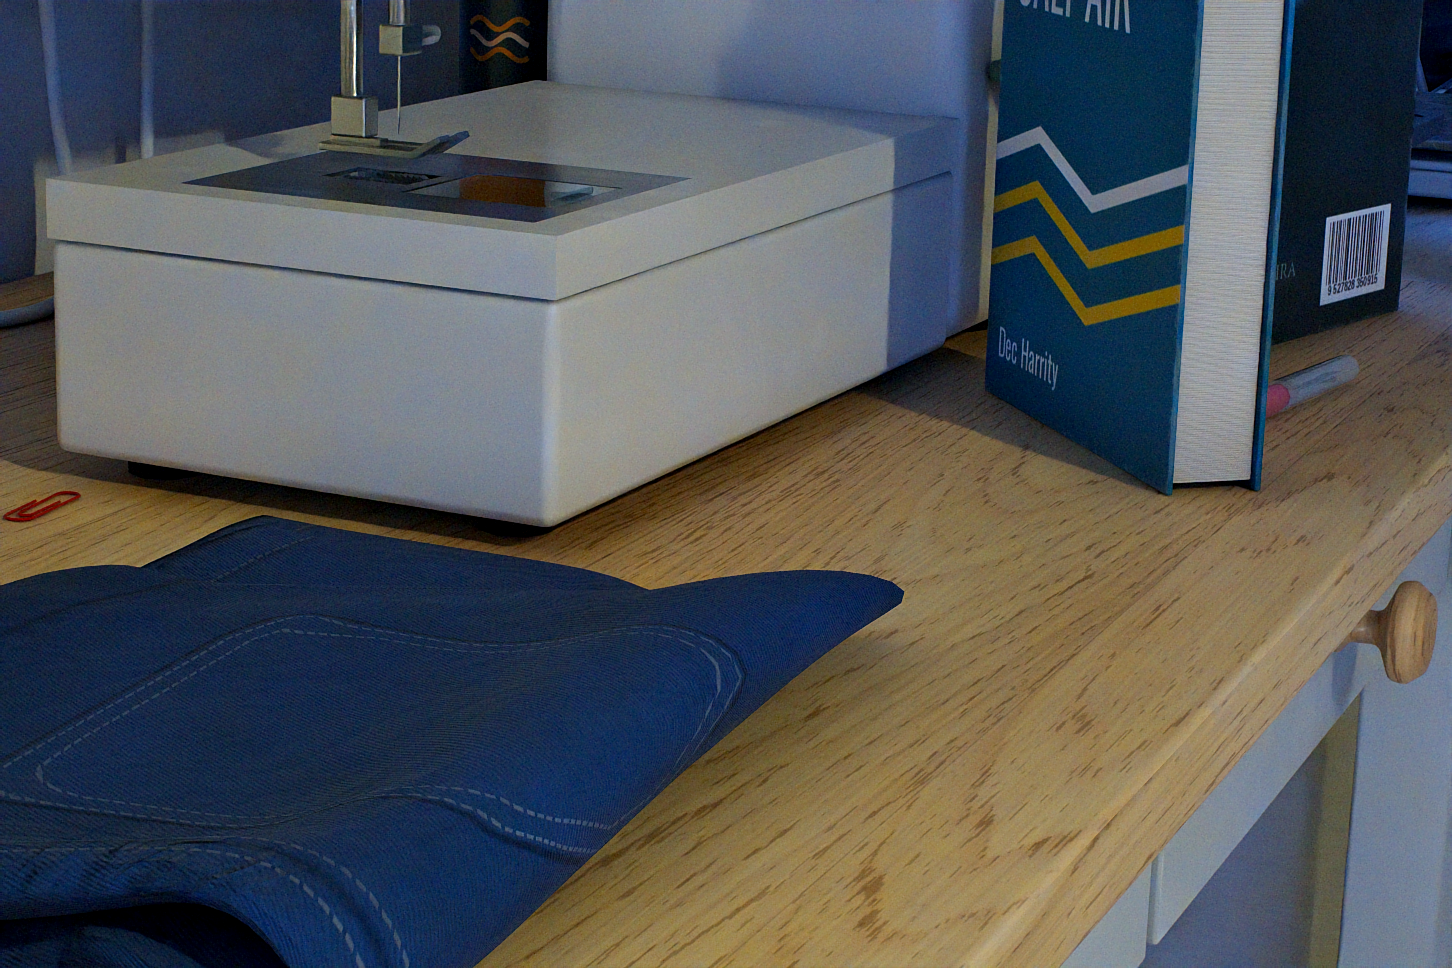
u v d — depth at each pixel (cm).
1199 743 71.4
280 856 53.1
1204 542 86.9
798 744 69.2
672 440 88.8
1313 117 113.1
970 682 74.0
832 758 68.4
